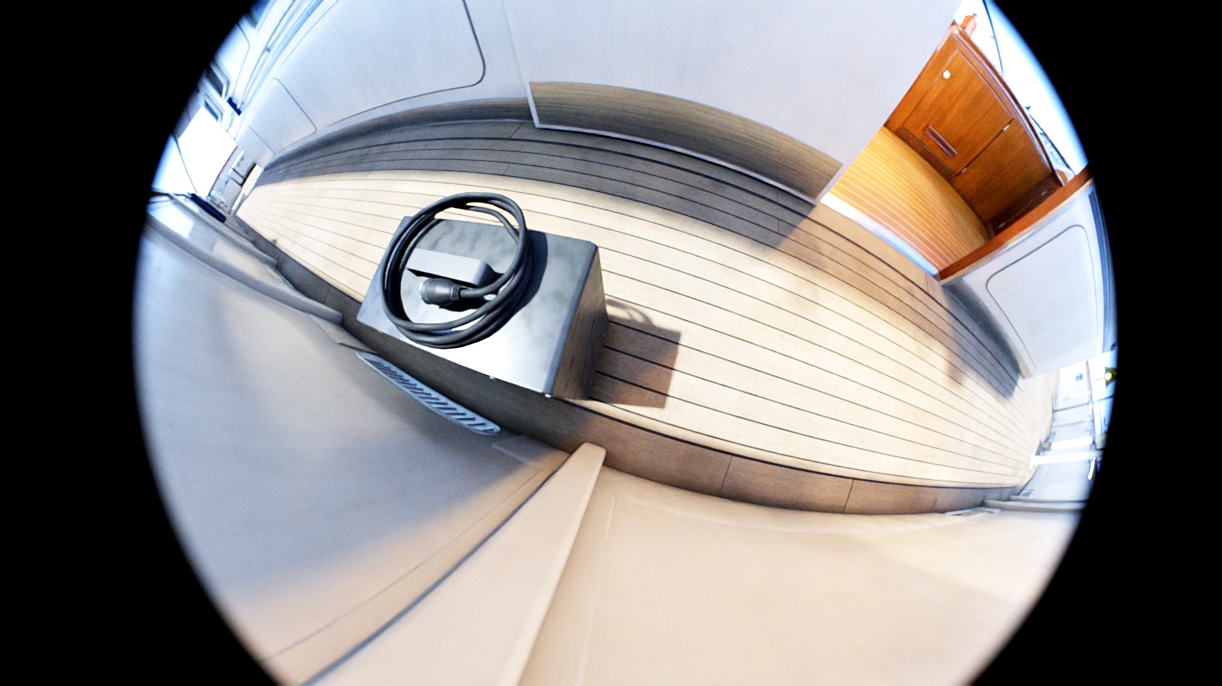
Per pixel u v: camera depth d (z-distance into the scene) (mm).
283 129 590
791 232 634
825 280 601
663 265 603
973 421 476
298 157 946
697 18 304
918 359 546
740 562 216
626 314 574
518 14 337
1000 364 526
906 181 756
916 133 763
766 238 626
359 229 655
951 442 468
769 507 462
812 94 363
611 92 546
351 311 577
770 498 475
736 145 588
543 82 543
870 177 728
